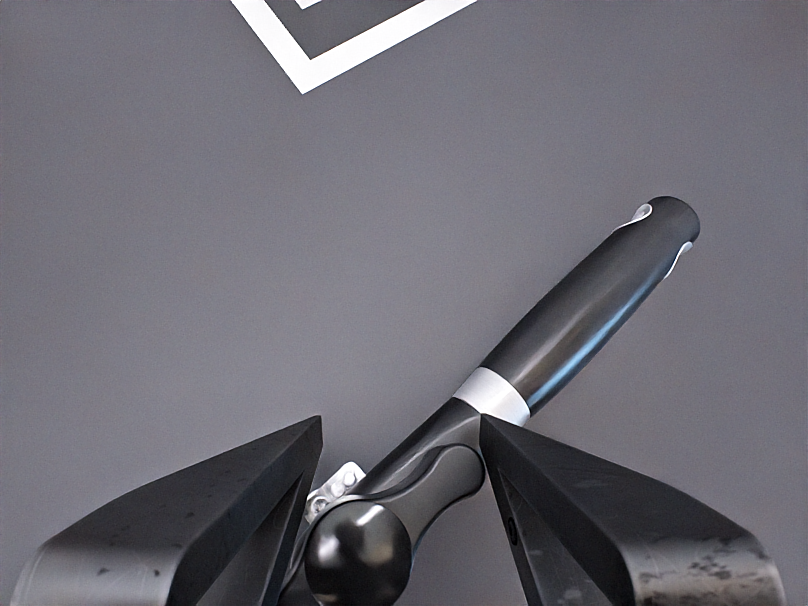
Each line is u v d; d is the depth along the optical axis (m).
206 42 0.208
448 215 0.201
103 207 0.187
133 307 0.179
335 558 0.116
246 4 0.214
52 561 0.066
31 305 0.175
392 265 0.194
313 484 0.172
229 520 0.082
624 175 0.215
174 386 0.174
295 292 0.187
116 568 0.066
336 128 0.205
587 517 0.078
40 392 0.169
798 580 0.182
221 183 0.194
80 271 0.180
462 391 0.160
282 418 0.176
